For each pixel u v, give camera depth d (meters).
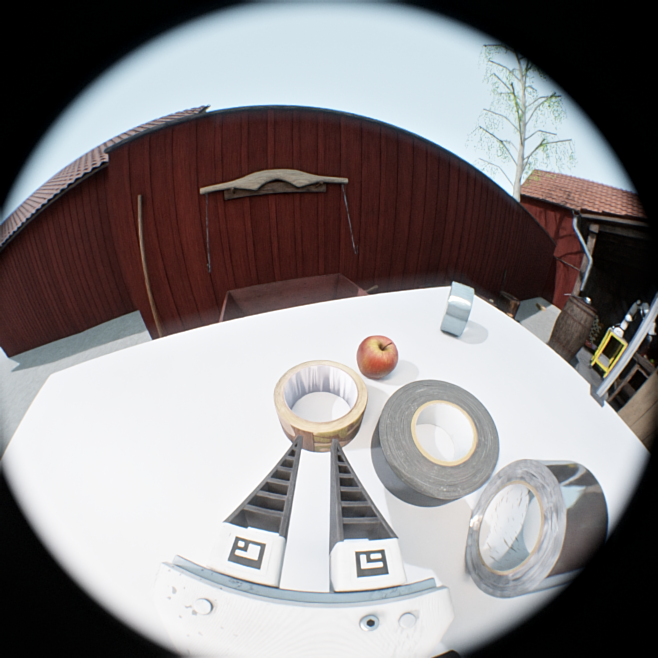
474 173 1.175
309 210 1.132
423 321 0.424
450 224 1.488
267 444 0.204
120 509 0.088
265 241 1.165
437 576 0.069
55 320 1.619
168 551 0.076
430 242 1.549
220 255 1.109
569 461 0.053
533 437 0.160
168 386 0.262
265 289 1.271
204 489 0.148
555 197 2.272
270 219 1.084
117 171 0.453
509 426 0.189
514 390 0.240
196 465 0.169
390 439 0.165
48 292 1.279
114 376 0.262
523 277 2.630
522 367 0.282
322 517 0.138
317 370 0.244
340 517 0.065
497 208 1.492
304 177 0.938
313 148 0.871
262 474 0.173
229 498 0.146
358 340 0.365
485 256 1.893
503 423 0.196
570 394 0.193
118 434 0.170
